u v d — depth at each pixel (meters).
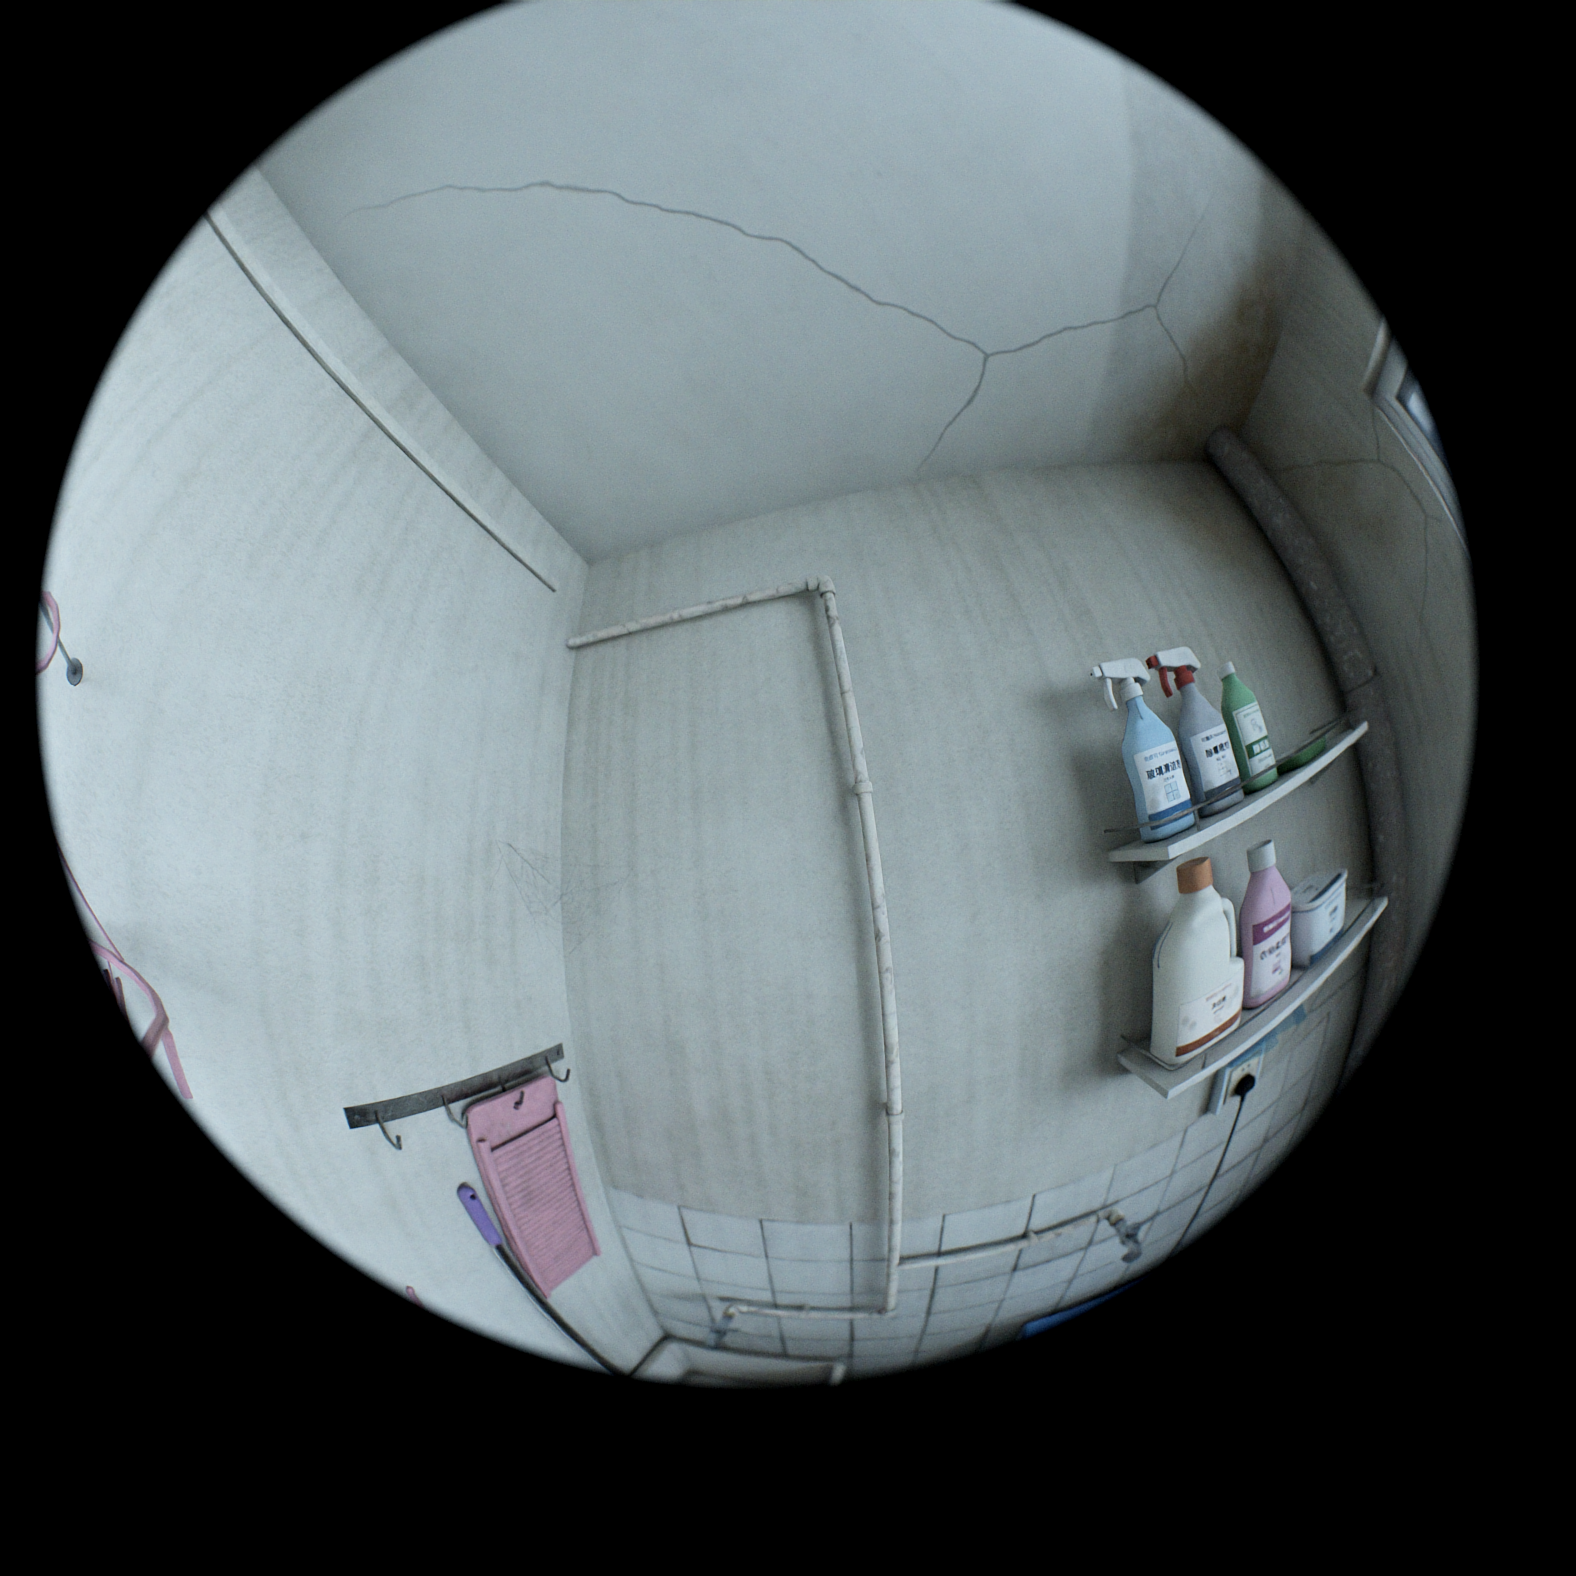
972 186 0.254
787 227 0.349
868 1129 0.357
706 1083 0.443
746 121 0.198
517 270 0.342
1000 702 0.578
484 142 0.141
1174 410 0.514
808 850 0.571
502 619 0.645
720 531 0.876
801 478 0.781
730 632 0.759
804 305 0.463
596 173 0.241
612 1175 0.363
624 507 0.805
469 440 0.574
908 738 0.598
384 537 0.411
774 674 0.701
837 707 0.649
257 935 0.149
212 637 0.171
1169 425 0.554
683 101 0.162
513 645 0.665
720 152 0.240
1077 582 0.613
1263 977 0.177
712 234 0.354
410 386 0.424
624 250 0.357
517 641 0.676
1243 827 0.352
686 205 0.309
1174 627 0.521
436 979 0.343
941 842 0.524
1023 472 0.738
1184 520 0.582
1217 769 0.340
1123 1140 0.191
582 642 0.807
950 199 0.282
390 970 0.287
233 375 0.125
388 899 0.328
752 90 0.153
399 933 0.323
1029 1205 0.183
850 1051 0.427
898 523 0.763
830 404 0.628
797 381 0.586
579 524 0.828
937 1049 0.396
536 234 0.301
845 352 0.537
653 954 0.556
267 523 0.233
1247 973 0.207
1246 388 0.371
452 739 0.500
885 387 0.595
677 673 0.754
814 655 0.696
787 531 0.825
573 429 0.618
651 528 0.870
